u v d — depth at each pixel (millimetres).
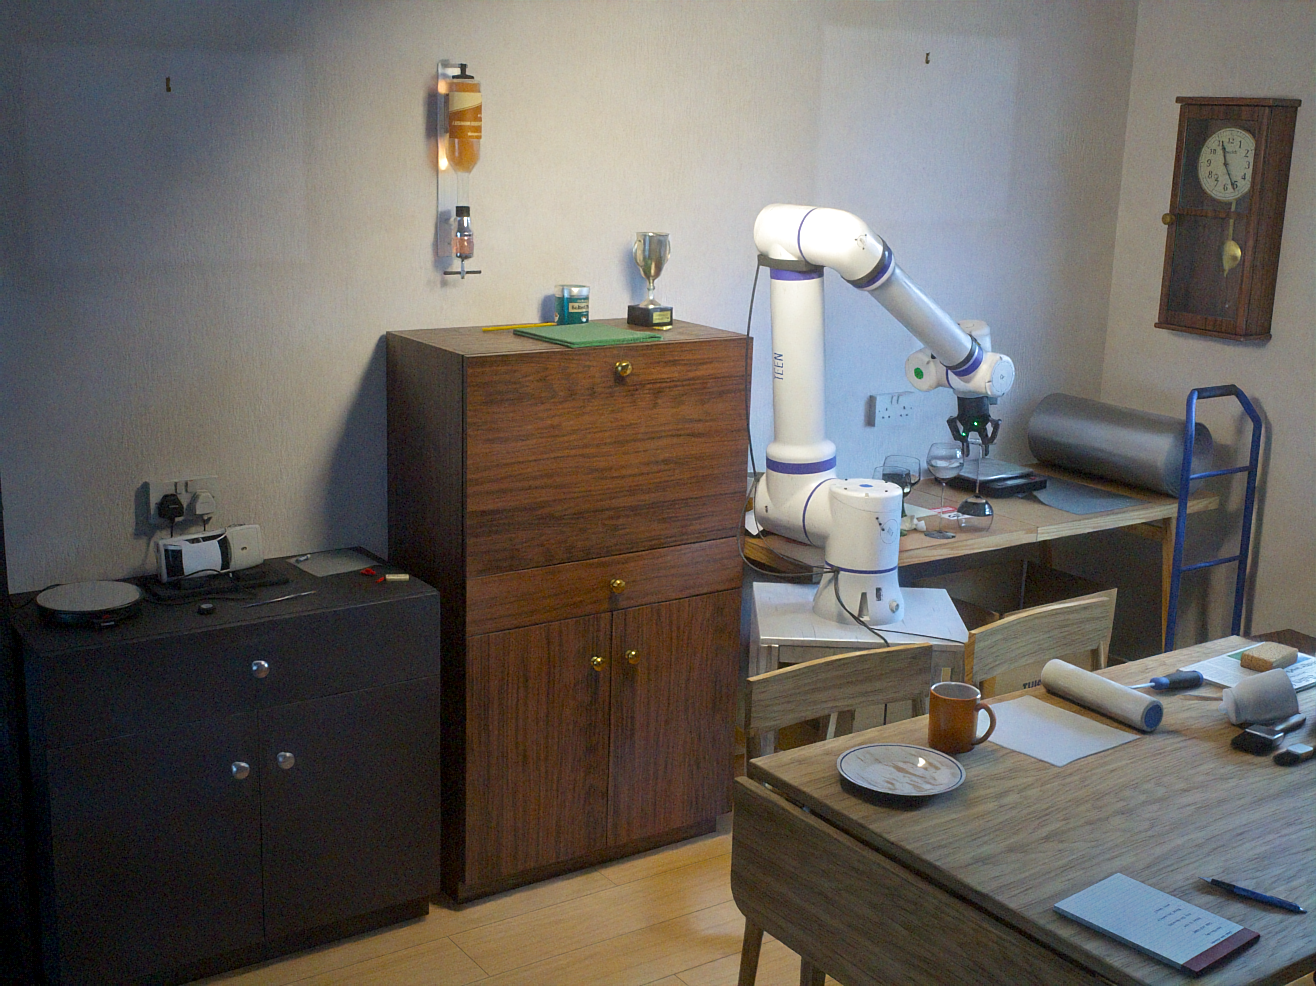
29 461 3169
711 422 3632
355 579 3374
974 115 4443
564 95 3687
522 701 3493
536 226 3717
